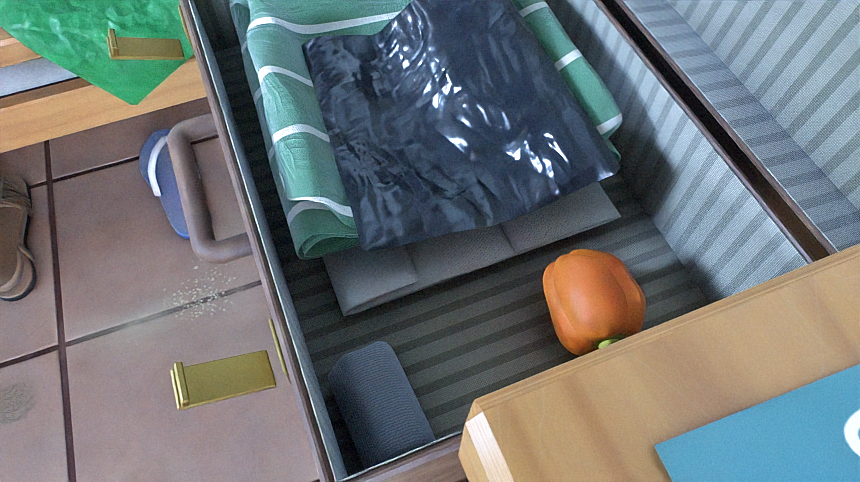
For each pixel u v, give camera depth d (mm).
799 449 94
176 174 487
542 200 491
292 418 890
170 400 903
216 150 1144
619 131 582
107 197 1088
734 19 485
